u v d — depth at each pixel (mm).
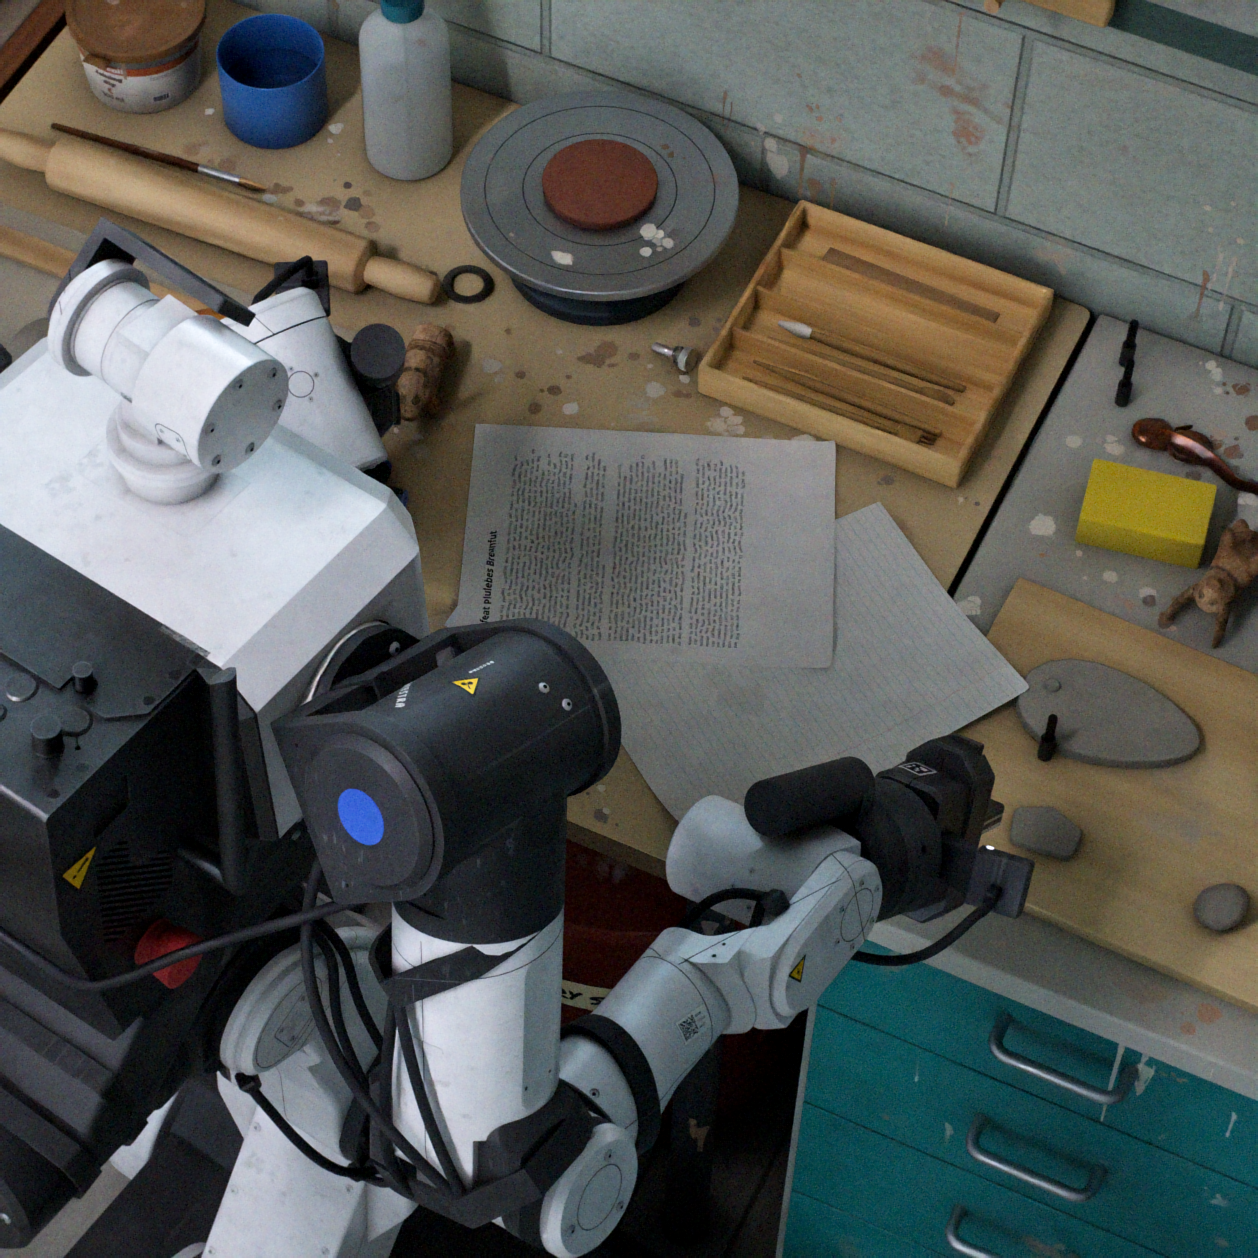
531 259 2503
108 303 1623
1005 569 2435
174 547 1662
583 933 2582
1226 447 2509
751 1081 2926
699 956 1875
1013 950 2242
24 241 2582
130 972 1689
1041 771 2315
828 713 2353
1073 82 2419
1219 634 2385
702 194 2547
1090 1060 2310
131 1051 1863
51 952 1688
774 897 1885
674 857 1954
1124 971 2234
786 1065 3004
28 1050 1883
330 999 2009
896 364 2534
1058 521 2463
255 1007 1953
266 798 1668
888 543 2445
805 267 2589
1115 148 2450
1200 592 2377
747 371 2537
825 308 2578
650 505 2462
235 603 1641
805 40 2510
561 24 2618
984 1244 2597
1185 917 2246
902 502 2471
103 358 1622
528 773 1606
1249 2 2288
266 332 2005
